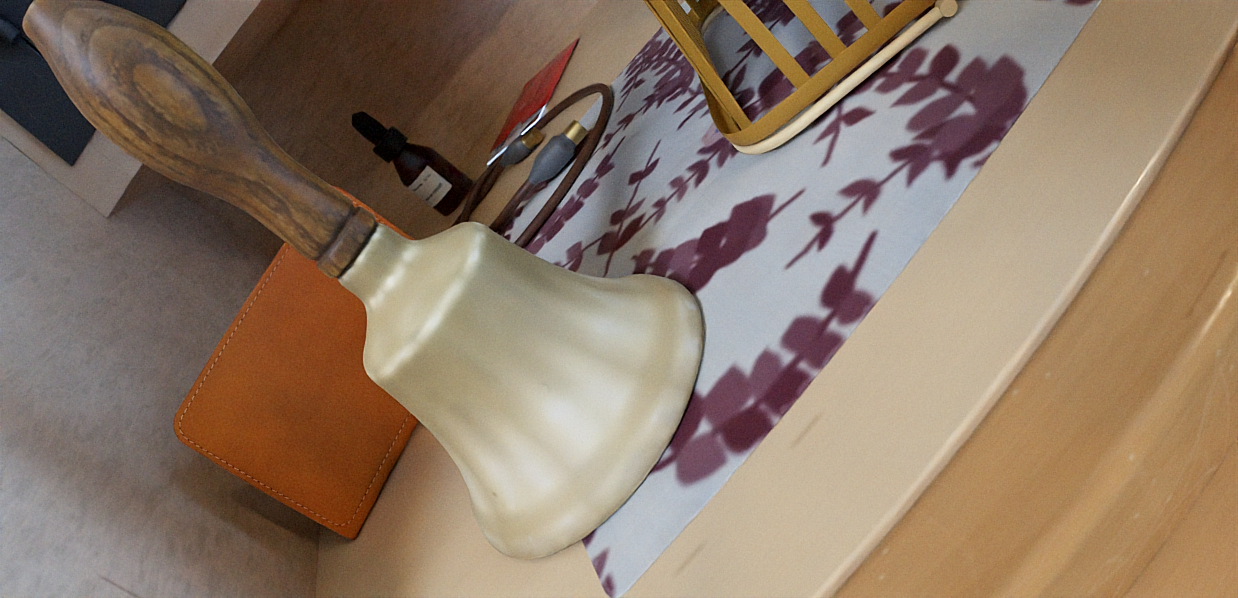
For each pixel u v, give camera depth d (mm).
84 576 179
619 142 302
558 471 158
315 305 262
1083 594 90
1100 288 101
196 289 396
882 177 158
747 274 175
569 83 444
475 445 162
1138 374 89
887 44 190
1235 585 88
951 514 99
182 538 229
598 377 160
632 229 239
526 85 543
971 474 101
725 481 138
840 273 150
